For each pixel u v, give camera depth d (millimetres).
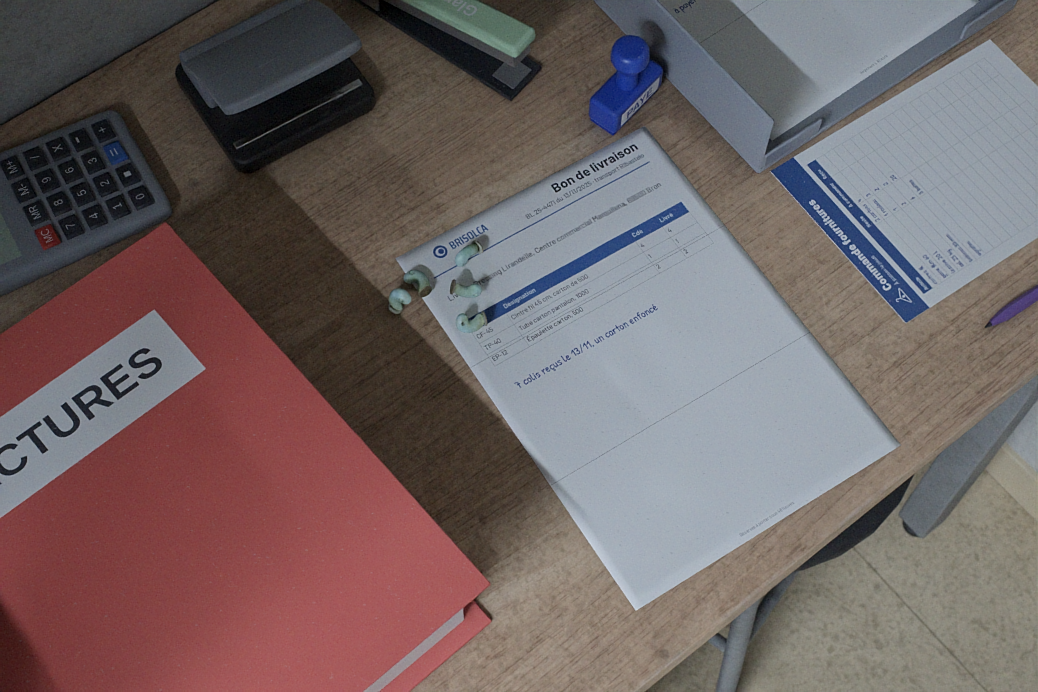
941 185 1074
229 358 923
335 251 1047
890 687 1669
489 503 965
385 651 842
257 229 1055
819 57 1119
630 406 995
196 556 866
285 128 1073
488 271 1041
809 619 1702
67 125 1092
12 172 1051
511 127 1095
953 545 1743
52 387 913
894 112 1102
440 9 1089
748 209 1065
